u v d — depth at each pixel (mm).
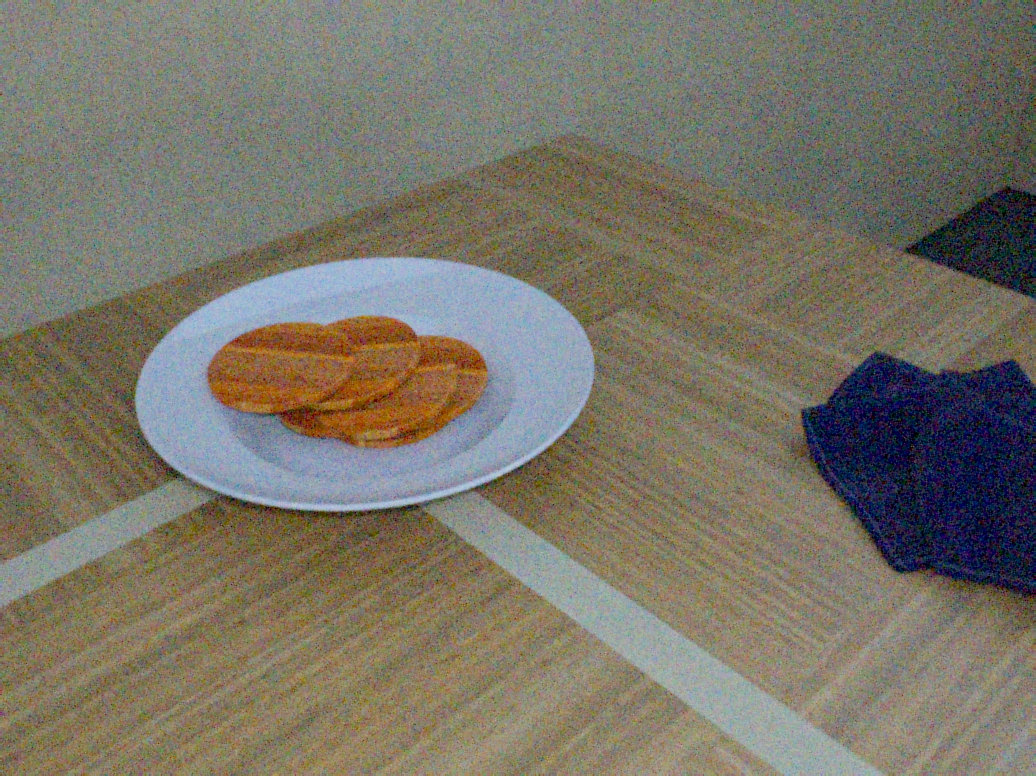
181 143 1126
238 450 648
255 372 701
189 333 737
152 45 1060
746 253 948
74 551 630
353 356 711
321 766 504
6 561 624
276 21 1148
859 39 2055
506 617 583
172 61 1082
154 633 576
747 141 1918
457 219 1014
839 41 2005
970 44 2423
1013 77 2684
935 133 2485
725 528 642
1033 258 2621
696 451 706
